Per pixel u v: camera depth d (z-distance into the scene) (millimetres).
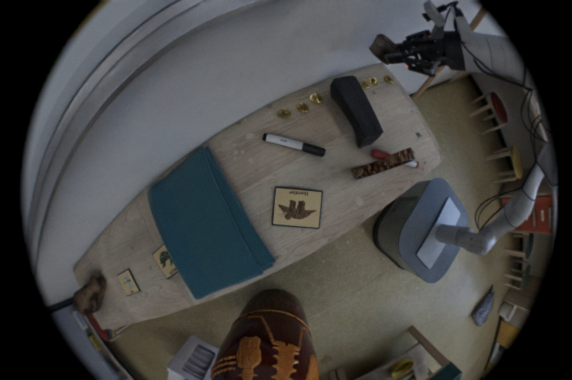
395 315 968
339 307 981
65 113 74
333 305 982
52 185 84
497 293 930
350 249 999
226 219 373
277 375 338
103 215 340
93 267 391
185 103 252
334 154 400
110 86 87
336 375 882
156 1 63
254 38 198
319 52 294
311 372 383
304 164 400
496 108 683
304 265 998
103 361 621
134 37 80
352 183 397
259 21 170
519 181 769
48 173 86
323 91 408
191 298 387
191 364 701
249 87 313
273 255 391
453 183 1008
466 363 867
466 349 896
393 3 174
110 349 931
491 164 1010
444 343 927
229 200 381
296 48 259
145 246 394
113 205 347
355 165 399
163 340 968
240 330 544
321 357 958
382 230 891
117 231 397
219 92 280
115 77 88
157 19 80
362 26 240
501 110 682
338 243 1002
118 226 398
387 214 928
